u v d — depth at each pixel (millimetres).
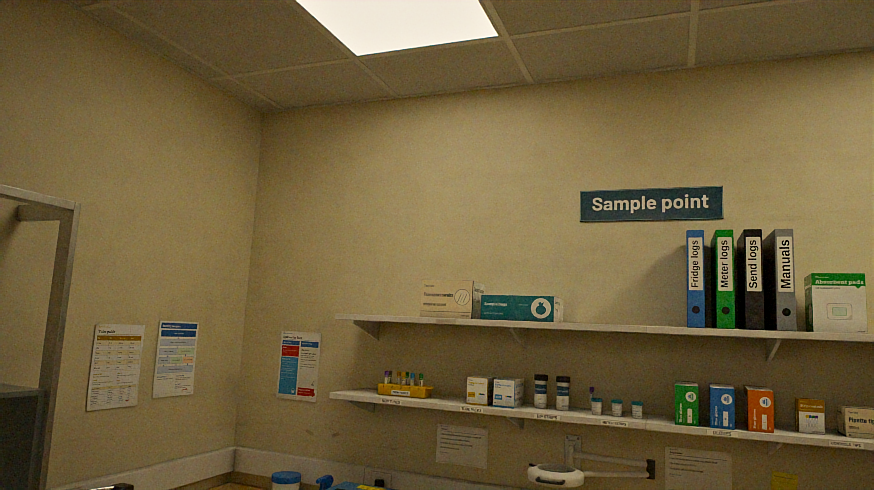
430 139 2547
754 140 2079
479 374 2320
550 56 2173
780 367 1950
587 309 2206
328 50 2212
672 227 2138
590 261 2227
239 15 1983
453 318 2119
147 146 2249
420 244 2493
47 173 1880
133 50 2188
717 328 1816
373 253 2568
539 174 2348
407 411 2406
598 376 2157
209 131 2557
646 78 2249
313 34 2093
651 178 2190
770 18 1835
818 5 1748
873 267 1894
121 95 2140
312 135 2776
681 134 2173
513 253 2340
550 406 2151
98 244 2052
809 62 2049
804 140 2021
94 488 1809
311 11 1934
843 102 1993
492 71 2324
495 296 2105
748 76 2117
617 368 2137
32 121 1834
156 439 2279
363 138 2671
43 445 1606
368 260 2572
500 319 2086
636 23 1912
